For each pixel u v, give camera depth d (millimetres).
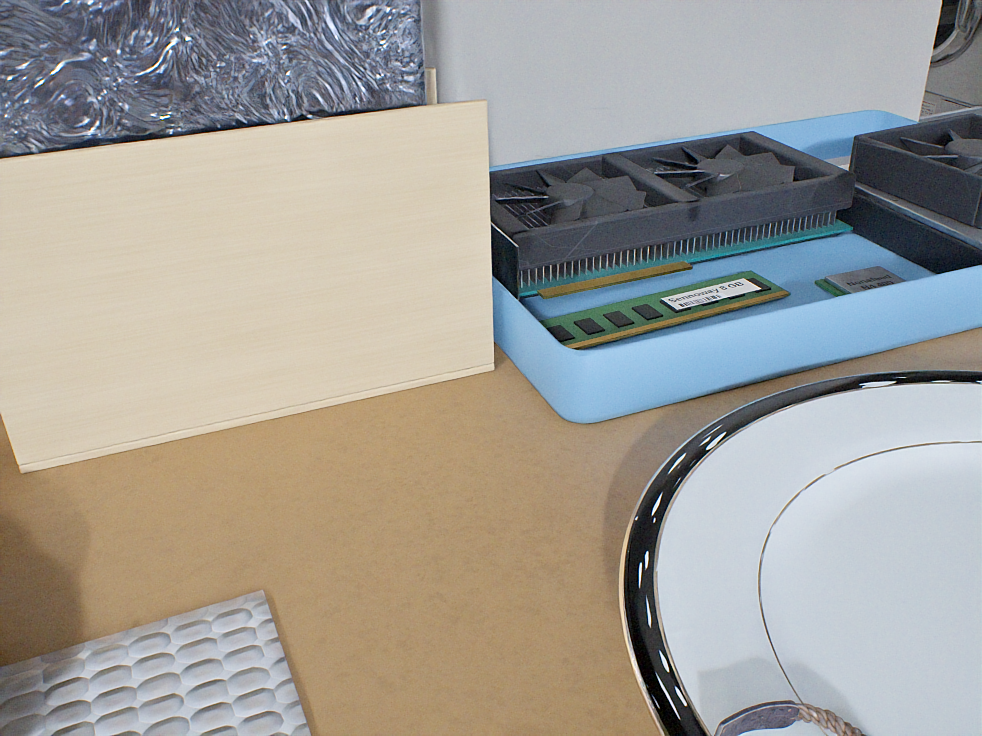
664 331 449
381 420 394
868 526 317
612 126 614
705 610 272
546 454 370
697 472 325
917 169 501
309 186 357
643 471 359
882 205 521
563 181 552
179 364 370
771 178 525
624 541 295
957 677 261
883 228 521
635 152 570
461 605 300
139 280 350
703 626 266
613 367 373
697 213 495
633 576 281
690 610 271
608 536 327
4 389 350
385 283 387
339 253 374
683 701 241
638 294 485
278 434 387
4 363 345
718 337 387
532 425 388
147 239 344
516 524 334
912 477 339
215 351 373
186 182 340
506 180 545
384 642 288
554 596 303
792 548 307
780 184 513
